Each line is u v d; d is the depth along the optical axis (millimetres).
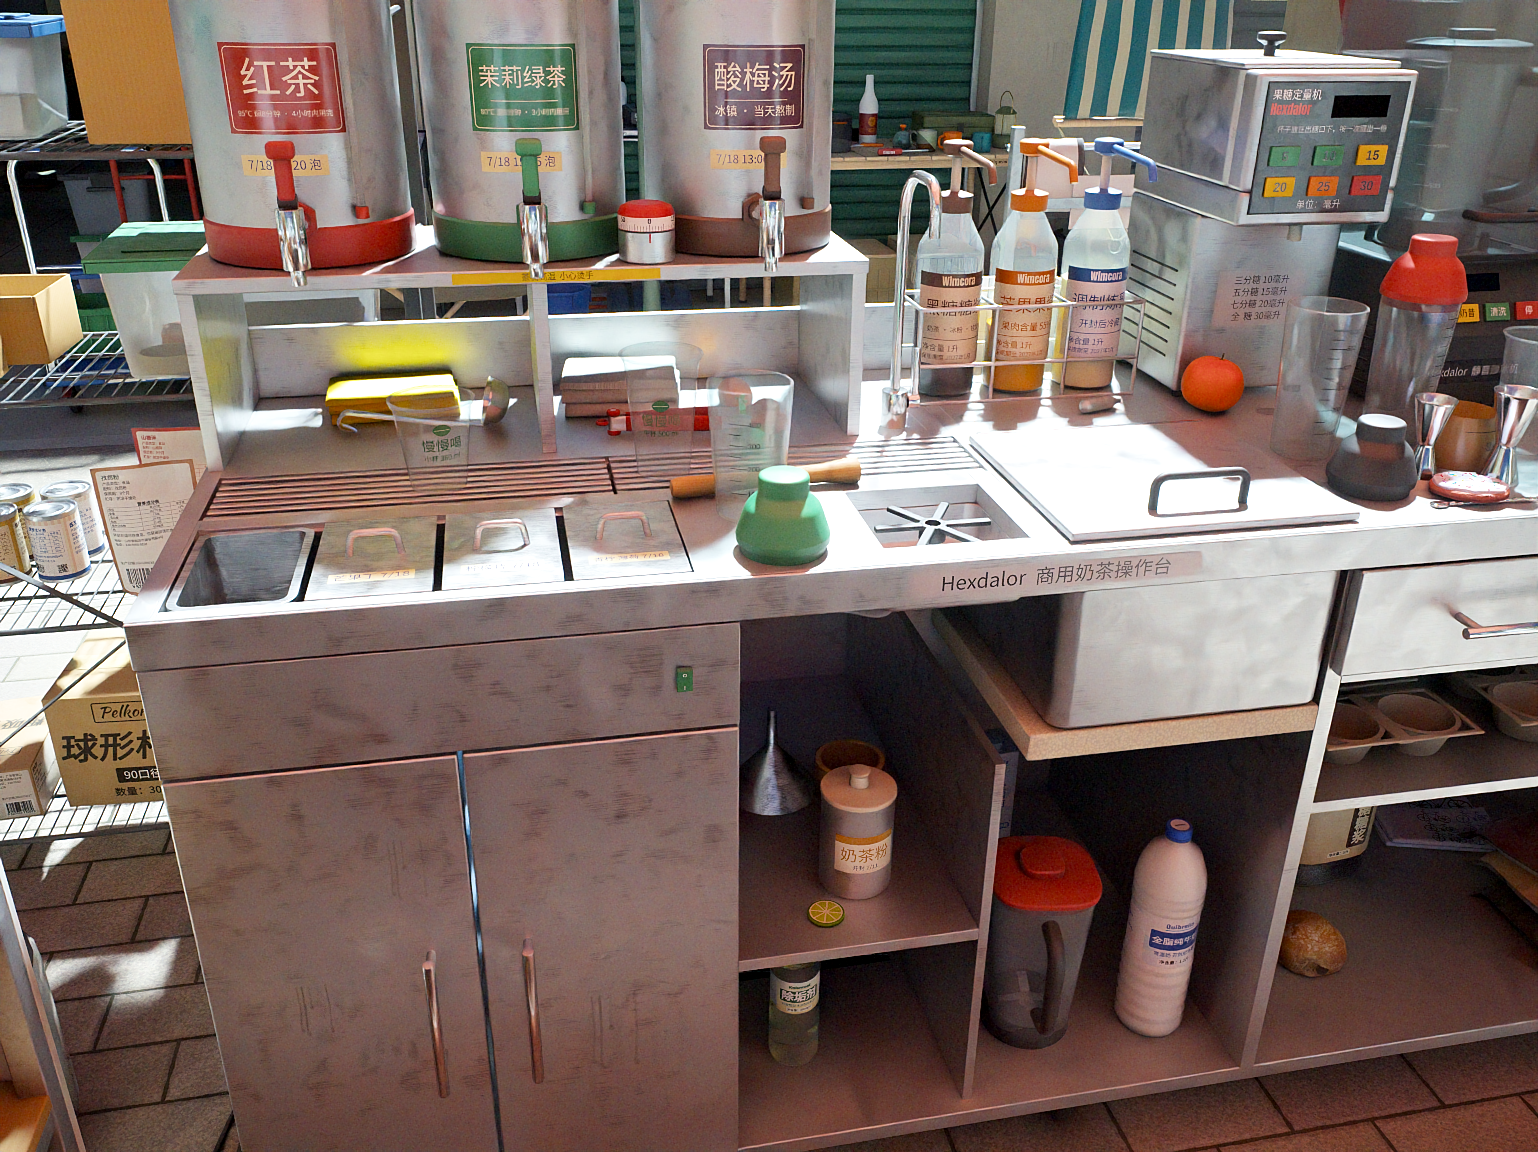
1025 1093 1584
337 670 1134
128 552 1948
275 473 1399
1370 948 1829
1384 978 1775
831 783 1488
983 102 5927
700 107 1381
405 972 1283
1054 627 1309
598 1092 1401
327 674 1134
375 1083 1333
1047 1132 1700
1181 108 1610
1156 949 1606
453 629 1139
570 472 1417
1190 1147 1682
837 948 1431
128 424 4235
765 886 1525
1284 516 1297
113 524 1933
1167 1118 1723
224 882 1198
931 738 1584
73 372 4138
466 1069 1350
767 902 1499
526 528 1228
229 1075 1291
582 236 1409
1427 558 1330
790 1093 1579
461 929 1275
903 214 1463
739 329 1728
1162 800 1772
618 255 1444
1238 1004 1617
